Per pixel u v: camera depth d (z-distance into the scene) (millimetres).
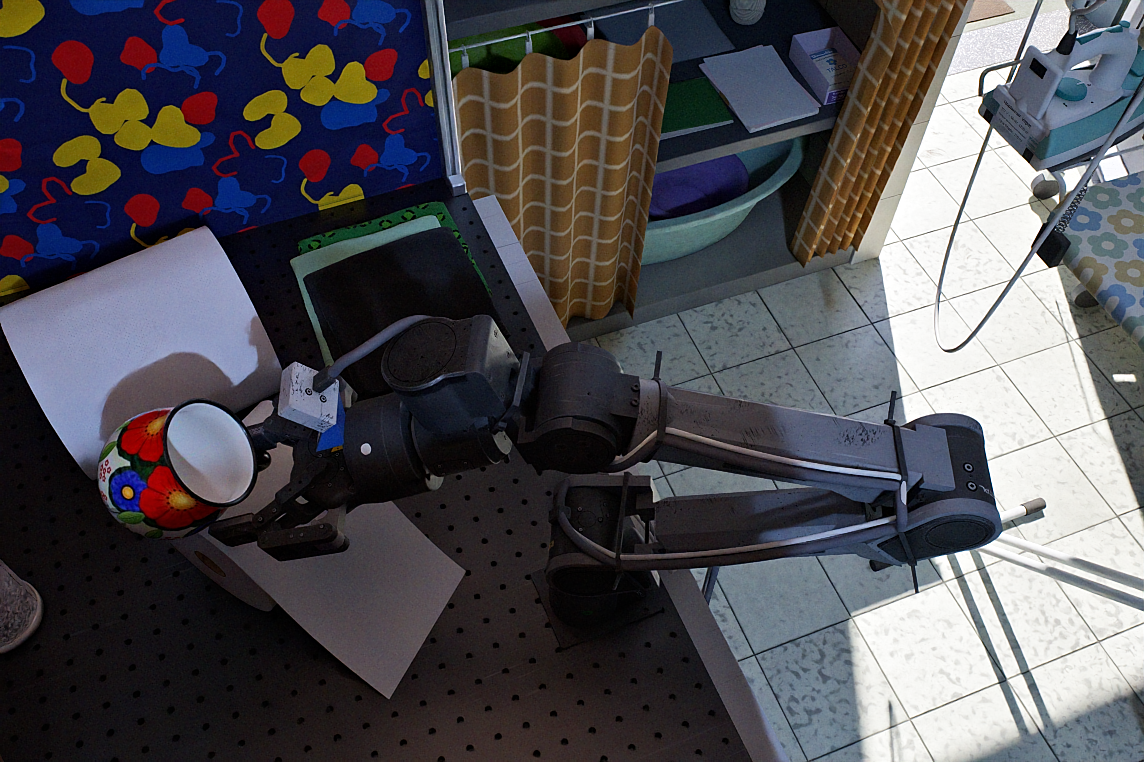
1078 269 1170
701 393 687
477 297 1111
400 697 877
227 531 722
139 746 851
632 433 698
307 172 1176
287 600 853
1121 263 1157
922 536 705
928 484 684
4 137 1000
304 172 1174
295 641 906
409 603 915
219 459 760
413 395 632
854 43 2066
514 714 869
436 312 1106
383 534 916
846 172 2030
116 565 948
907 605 1846
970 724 1719
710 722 866
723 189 2366
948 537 704
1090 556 1907
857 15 2033
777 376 2150
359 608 893
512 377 679
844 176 2041
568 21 1897
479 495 995
